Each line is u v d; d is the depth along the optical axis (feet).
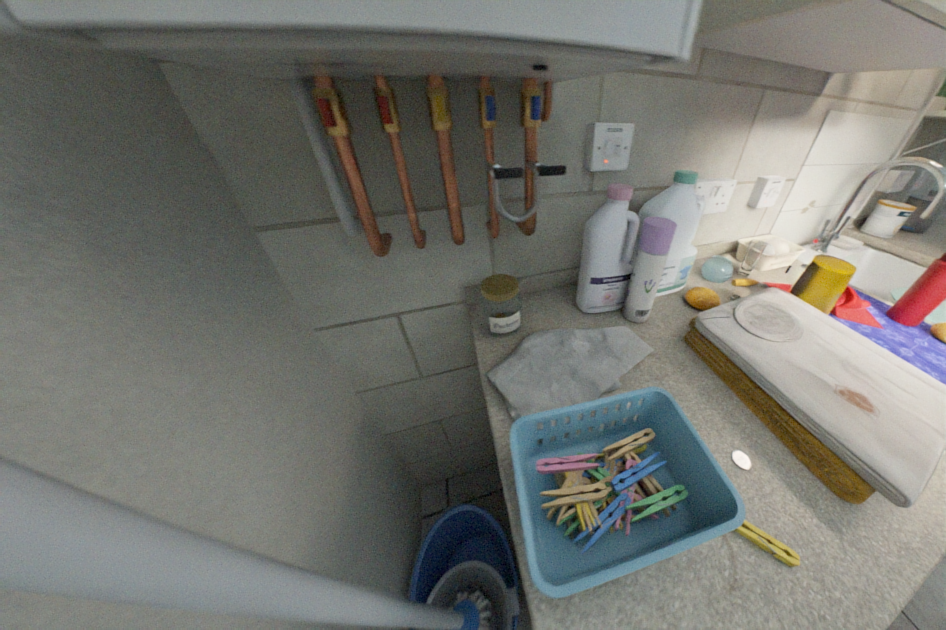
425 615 1.021
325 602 0.518
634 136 1.726
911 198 3.334
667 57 0.671
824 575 0.764
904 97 2.444
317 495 1.388
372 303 1.741
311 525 1.288
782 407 1.126
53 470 0.515
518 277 2.003
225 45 0.465
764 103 1.918
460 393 2.541
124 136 0.763
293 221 1.336
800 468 1.031
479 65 0.799
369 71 0.852
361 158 1.298
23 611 0.433
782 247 2.414
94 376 0.616
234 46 0.472
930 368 1.437
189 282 0.918
